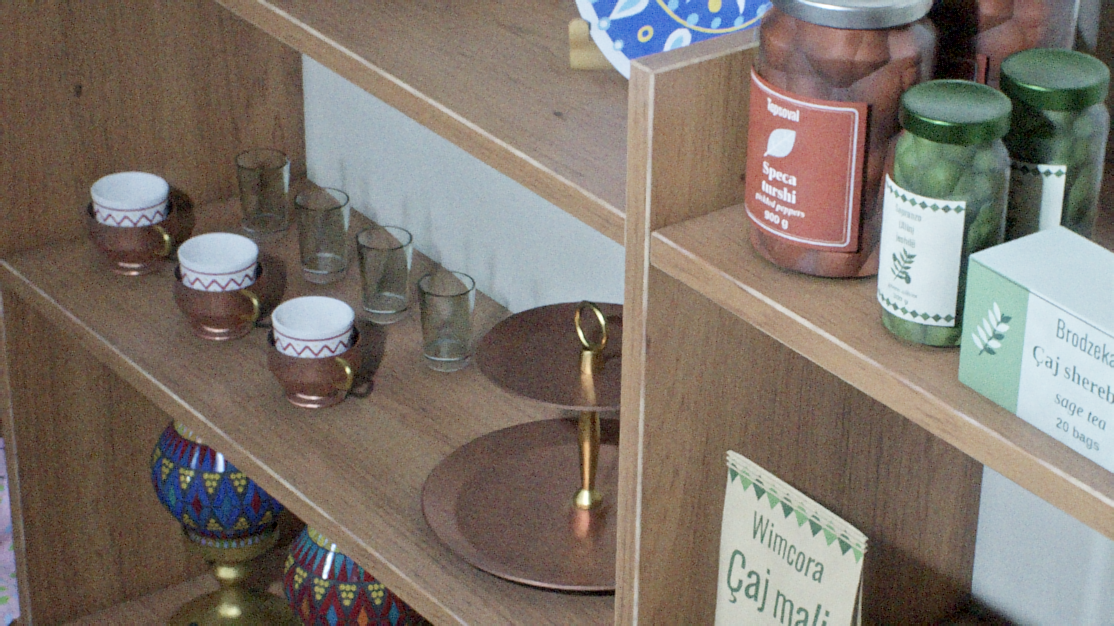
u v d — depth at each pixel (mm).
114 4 2412
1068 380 1462
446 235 2450
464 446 2169
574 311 2048
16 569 2609
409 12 1953
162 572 2695
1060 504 1461
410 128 2445
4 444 2546
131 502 2638
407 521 2105
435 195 2445
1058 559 1943
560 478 2156
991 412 1505
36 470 2556
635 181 1670
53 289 2398
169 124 2495
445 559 2062
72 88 2419
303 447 2191
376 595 2357
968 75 1642
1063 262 1493
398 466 2172
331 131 2552
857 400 1861
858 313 1596
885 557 1948
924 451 1927
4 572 2678
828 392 1839
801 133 1583
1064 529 1929
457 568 2052
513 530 2089
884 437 1894
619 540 1797
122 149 2475
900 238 1535
